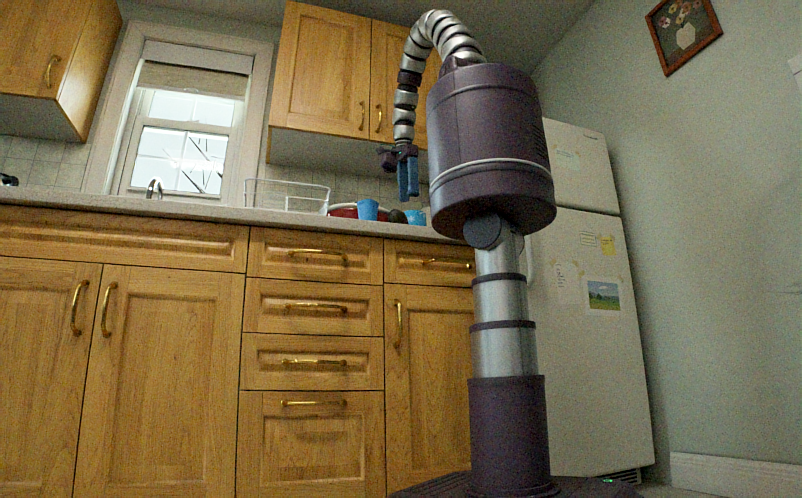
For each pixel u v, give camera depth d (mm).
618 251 1614
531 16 2094
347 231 1269
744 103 1273
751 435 1177
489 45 2303
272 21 2081
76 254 1006
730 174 1316
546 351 1369
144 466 933
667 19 1565
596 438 1343
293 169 1922
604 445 1347
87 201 1020
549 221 981
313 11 1833
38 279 958
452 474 980
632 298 1572
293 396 1103
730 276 1298
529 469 753
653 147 1635
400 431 1172
